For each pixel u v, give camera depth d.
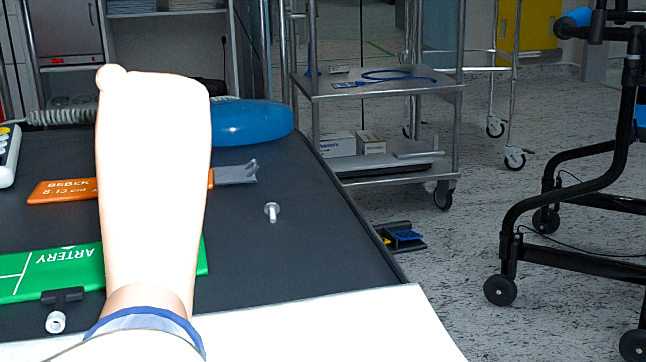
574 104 4.092
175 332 0.311
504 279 1.915
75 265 0.504
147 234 0.353
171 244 0.358
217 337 0.409
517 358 1.718
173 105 0.350
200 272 0.488
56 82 4.113
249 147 0.780
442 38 4.199
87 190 0.649
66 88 4.137
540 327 1.847
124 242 0.354
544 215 2.330
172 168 0.354
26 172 0.718
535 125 3.691
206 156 0.365
